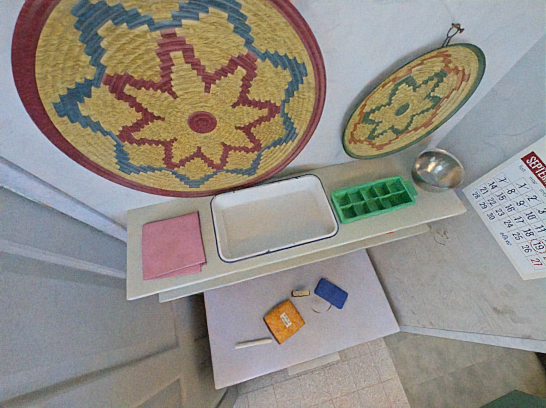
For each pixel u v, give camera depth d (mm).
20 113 320
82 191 495
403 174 658
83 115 336
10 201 428
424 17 346
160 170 485
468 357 1820
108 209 579
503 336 652
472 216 659
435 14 346
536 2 371
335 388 1727
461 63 432
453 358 1816
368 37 351
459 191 681
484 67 434
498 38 416
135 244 564
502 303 632
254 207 607
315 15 305
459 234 715
